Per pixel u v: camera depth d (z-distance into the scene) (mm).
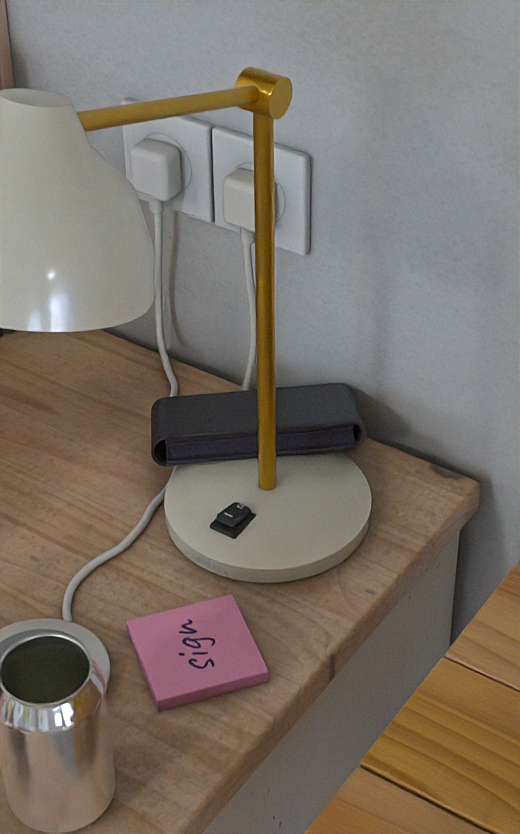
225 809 1017
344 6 1057
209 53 1147
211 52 1146
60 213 750
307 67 1102
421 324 1165
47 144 763
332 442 1181
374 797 812
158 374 1306
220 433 1167
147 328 1348
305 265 1202
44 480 1201
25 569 1124
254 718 1012
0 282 744
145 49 1181
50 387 1294
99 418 1260
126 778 976
